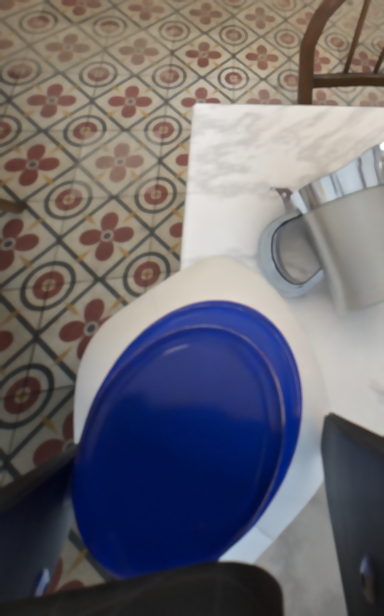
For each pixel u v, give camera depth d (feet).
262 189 1.550
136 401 0.274
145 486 0.254
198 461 0.264
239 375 0.293
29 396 2.755
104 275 3.274
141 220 3.586
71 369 2.893
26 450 2.610
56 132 3.820
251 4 5.540
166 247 3.518
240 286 0.447
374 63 5.548
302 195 1.323
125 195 3.669
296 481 0.376
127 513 0.247
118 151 3.880
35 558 0.270
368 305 1.189
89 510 0.246
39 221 3.364
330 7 2.136
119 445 0.261
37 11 4.525
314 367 0.447
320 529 1.060
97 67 4.333
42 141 3.737
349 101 5.037
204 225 1.416
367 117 1.896
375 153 1.361
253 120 1.715
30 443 2.632
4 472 2.531
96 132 3.926
